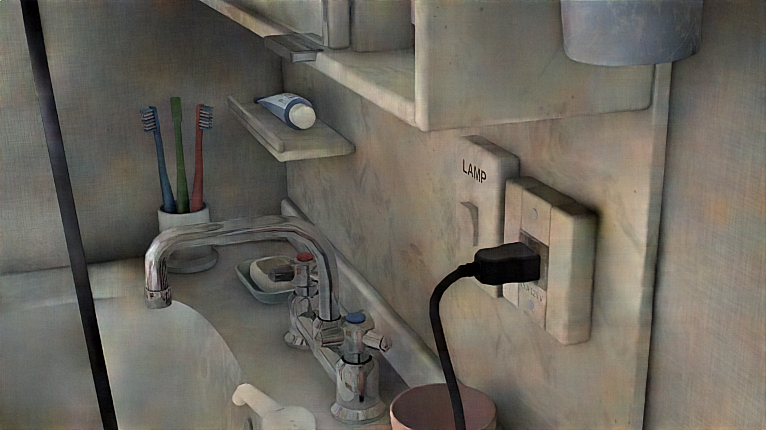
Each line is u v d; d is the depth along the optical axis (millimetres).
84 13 1128
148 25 1157
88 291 378
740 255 482
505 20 470
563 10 419
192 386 1096
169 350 1116
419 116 474
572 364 628
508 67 478
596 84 498
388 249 930
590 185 582
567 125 598
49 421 1096
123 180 1201
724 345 502
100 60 1150
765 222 463
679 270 531
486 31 468
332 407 858
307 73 1113
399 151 871
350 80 564
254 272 1111
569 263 580
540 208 602
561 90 492
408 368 888
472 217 688
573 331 595
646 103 511
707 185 500
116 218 1211
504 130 677
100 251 1217
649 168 525
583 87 496
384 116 896
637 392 568
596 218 577
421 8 456
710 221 501
